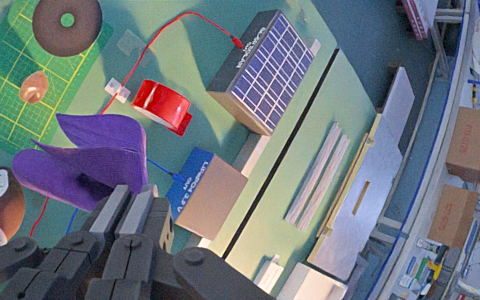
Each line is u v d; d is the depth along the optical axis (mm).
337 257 1089
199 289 72
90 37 493
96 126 190
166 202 121
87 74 509
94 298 60
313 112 897
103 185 184
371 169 1114
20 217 357
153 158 622
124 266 79
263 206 842
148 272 77
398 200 3487
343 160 1045
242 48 659
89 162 127
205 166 618
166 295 82
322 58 882
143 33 557
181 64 620
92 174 135
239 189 674
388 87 2799
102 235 95
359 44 2368
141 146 201
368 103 1088
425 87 3484
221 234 769
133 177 119
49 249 90
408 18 2714
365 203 1137
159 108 514
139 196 117
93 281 66
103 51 518
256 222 837
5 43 404
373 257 3371
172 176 617
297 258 993
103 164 125
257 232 848
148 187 124
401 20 2817
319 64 878
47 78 463
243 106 645
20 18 410
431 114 3783
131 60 555
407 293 2173
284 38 676
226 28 667
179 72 621
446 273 6241
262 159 806
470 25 2489
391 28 2691
